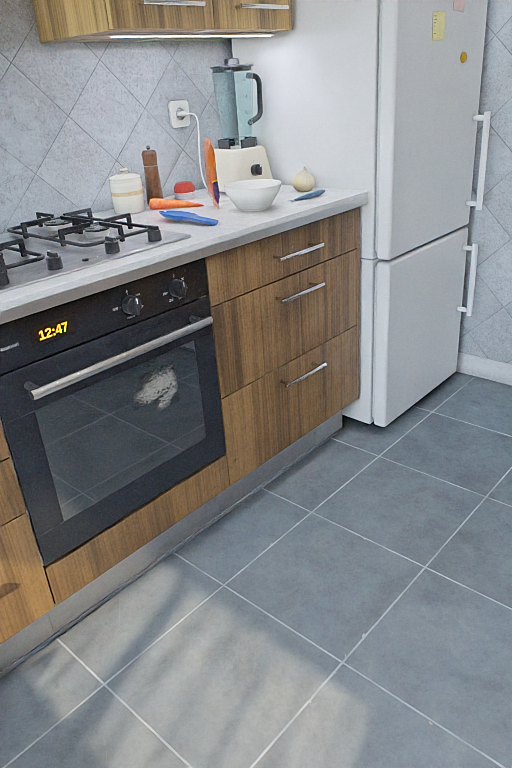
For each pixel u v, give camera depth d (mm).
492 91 2229
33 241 1568
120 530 1556
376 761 1232
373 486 2050
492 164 2326
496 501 1936
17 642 1485
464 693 1352
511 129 2234
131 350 1361
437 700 1342
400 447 2250
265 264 1709
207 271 1551
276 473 2132
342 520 1904
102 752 1288
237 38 2085
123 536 1569
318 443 2289
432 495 1985
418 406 2514
